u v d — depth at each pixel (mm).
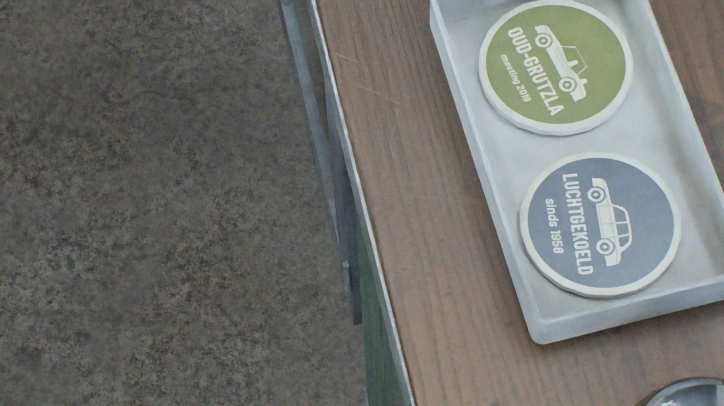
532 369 892
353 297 1780
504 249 912
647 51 965
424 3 990
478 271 917
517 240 921
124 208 2005
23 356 1929
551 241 914
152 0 2127
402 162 946
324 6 991
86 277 1968
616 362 892
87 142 2044
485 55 962
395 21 985
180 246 1982
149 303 1952
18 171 2030
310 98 1896
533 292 907
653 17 946
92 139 2045
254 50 2092
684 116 925
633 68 964
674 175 935
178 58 2090
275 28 2105
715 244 916
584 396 885
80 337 1937
